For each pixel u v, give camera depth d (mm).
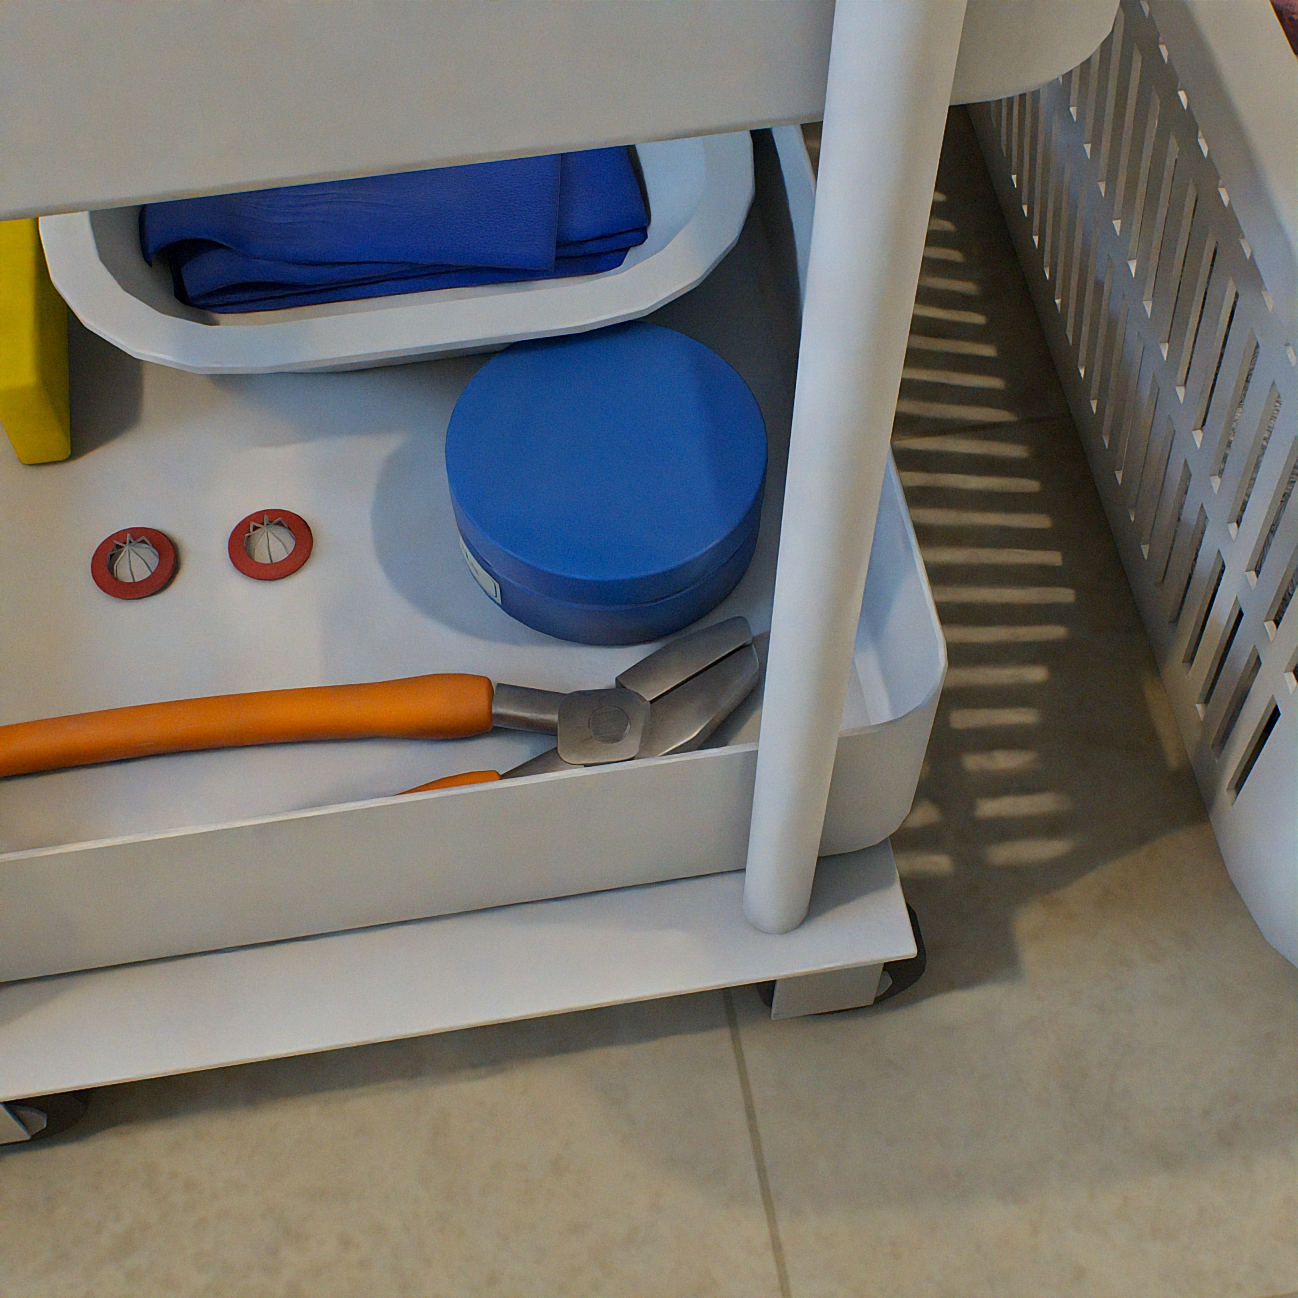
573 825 498
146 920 504
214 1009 524
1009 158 724
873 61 272
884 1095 584
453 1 272
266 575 585
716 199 595
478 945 533
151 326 571
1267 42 420
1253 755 638
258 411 619
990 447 702
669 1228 565
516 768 542
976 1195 569
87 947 512
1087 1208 568
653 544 547
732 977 529
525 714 550
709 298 642
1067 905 614
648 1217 566
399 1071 588
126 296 577
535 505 554
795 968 530
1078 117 608
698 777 487
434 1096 584
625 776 480
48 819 549
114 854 471
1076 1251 561
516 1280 558
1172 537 611
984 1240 563
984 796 633
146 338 569
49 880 477
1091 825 628
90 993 526
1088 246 631
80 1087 515
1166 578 620
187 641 577
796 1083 586
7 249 599
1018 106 690
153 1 264
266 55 275
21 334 582
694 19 282
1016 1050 591
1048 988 601
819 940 534
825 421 342
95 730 545
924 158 289
